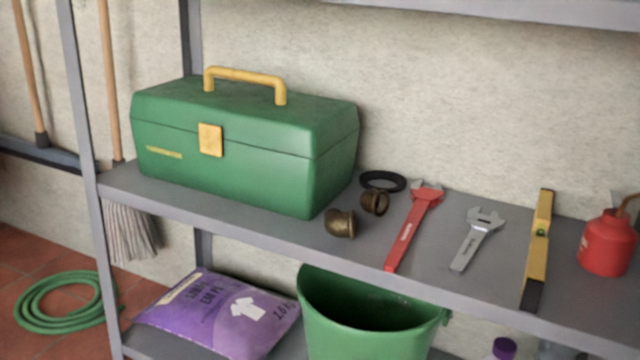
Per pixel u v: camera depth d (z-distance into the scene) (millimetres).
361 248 787
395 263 734
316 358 936
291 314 1161
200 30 1115
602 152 852
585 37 804
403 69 952
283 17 1023
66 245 1650
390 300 1086
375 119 1013
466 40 885
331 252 774
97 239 1007
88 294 1445
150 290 1472
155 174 968
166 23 1156
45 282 1461
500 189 952
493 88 893
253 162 848
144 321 1123
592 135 850
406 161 1016
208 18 1102
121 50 1245
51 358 1225
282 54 1053
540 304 681
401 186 957
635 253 805
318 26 996
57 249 1638
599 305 684
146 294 1456
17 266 1548
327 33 993
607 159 853
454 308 705
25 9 1343
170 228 1397
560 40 821
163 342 1122
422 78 943
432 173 1001
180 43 1113
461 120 938
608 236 720
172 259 1440
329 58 1010
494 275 737
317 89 1047
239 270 1336
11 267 1542
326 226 802
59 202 1583
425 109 961
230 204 897
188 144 898
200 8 1101
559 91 848
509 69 871
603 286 723
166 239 1421
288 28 1026
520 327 671
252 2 1041
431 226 856
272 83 878
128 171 1002
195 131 878
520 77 867
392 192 944
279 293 1302
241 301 1140
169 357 1083
